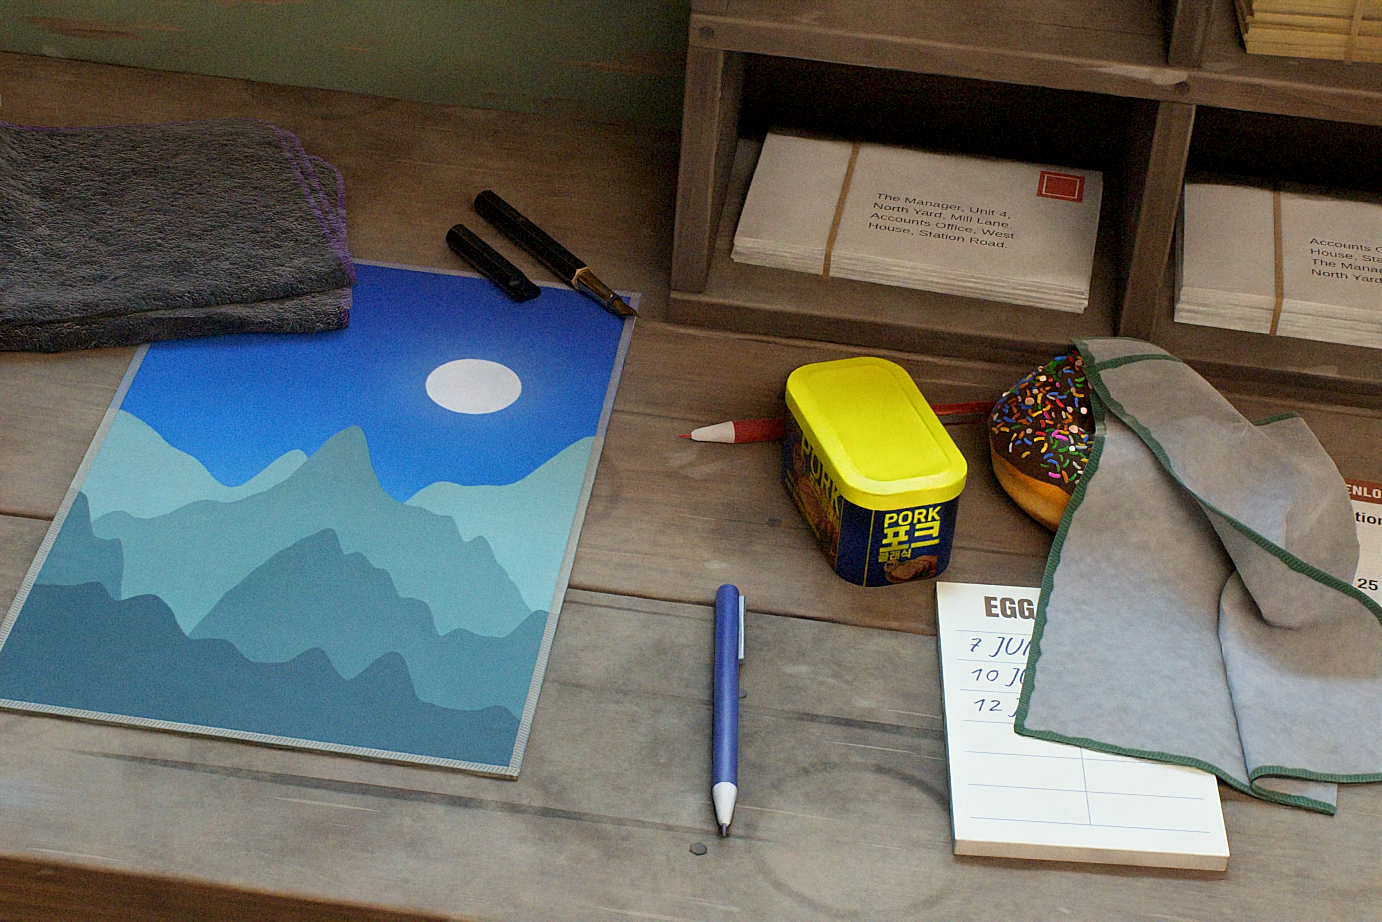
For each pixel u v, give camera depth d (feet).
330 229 4.551
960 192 4.632
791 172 4.651
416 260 4.580
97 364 4.309
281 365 4.322
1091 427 4.189
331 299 4.409
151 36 4.959
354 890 3.487
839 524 3.969
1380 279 4.475
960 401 4.362
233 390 4.265
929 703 3.815
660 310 4.508
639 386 4.344
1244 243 4.535
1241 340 4.434
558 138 4.900
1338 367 4.391
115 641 3.809
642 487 4.148
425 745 3.686
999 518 4.139
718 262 4.522
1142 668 3.847
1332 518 4.110
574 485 4.132
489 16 4.853
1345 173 4.773
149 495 4.057
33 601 3.863
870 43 4.155
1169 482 4.001
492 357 4.370
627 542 4.047
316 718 3.714
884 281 4.497
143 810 3.574
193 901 3.506
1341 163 4.764
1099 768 3.694
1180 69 4.122
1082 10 4.245
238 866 3.507
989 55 4.142
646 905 3.495
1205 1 4.058
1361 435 4.352
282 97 4.955
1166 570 4.002
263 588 3.912
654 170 4.836
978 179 4.667
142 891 3.507
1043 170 4.701
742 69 4.667
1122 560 4.004
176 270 4.408
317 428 4.203
